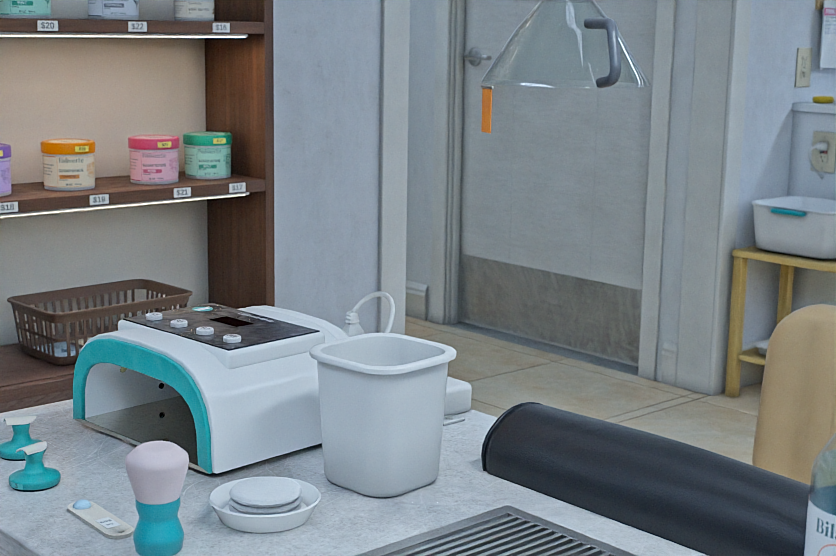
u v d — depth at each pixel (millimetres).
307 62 2852
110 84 2530
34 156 2449
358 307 1323
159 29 2349
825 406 1441
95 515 984
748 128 4005
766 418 1500
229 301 2698
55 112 2463
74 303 2551
